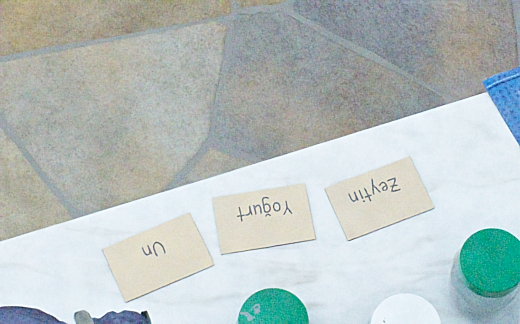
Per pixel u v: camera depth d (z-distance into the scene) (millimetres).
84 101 2224
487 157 1241
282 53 2281
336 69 2273
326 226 1203
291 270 1182
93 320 883
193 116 2221
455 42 2306
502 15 2335
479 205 1218
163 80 2248
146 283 1169
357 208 1210
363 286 1179
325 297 1172
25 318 891
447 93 2262
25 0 2307
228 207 1205
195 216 1201
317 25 2311
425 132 1249
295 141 2208
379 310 1091
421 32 2312
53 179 2158
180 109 2225
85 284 1167
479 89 2267
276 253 1189
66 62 2255
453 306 1174
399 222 1208
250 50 2281
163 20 2300
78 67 2252
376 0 2338
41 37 2275
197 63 2265
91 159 2177
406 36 2307
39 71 2245
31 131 2194
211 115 2224
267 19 2310
